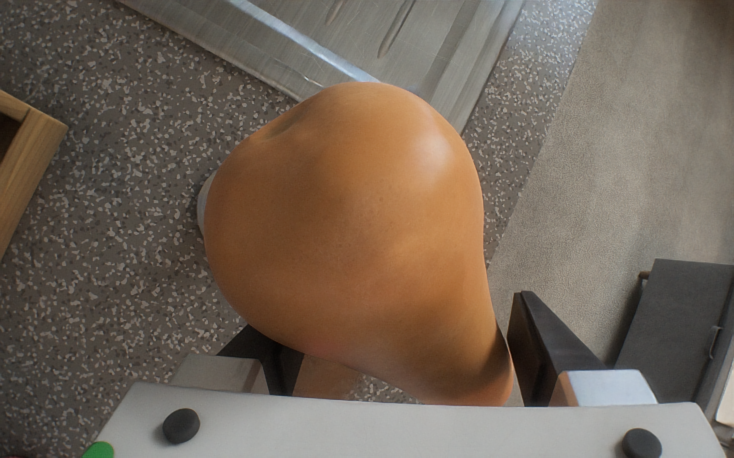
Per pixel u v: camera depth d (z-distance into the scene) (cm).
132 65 24.3
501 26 31.1
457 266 7.9
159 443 6.0
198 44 25.3
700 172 162.5
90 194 23.5
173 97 24.9
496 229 30.9
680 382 111.8
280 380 10.4
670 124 157.7
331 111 7.7
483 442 5.9
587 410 6.3
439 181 7.3
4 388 21.5
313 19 27.9
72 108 23.2
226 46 25.5
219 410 6.6
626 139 150.1
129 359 23.8
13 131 21.5
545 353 9.5
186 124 25.1
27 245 22.3
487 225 30.7
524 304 11.3
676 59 160.7
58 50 23.0
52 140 21.9
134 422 6.3
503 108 31.4
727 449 103.8
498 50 30.9
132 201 24.1
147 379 24.0
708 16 169.7
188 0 25.0
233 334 25.6
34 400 22.0
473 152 30.5
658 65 157.1
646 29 156.0
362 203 6.6
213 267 8.2
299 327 7.6
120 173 24.0
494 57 30.8
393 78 29.4
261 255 7.1
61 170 23.0
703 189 162.8
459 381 10.4
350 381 27.5
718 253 165.0
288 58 26.7
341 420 6.4
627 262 148.6
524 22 32.2
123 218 24.0
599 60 147.7
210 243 8.0
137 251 24.1
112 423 6.3
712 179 164.8
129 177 24.1
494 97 31.2
